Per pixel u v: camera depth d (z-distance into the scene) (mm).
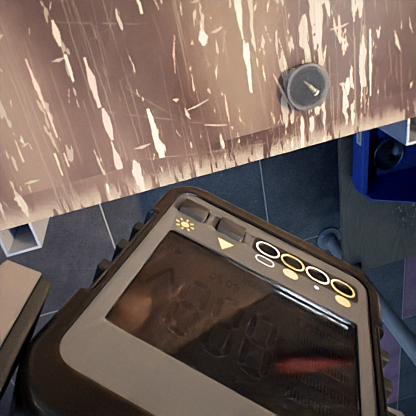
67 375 56
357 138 1058
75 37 341
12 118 361
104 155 390
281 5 358
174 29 352
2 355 52
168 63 363
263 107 396
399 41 390
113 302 69
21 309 60
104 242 1342
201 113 388
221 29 358
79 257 1350
